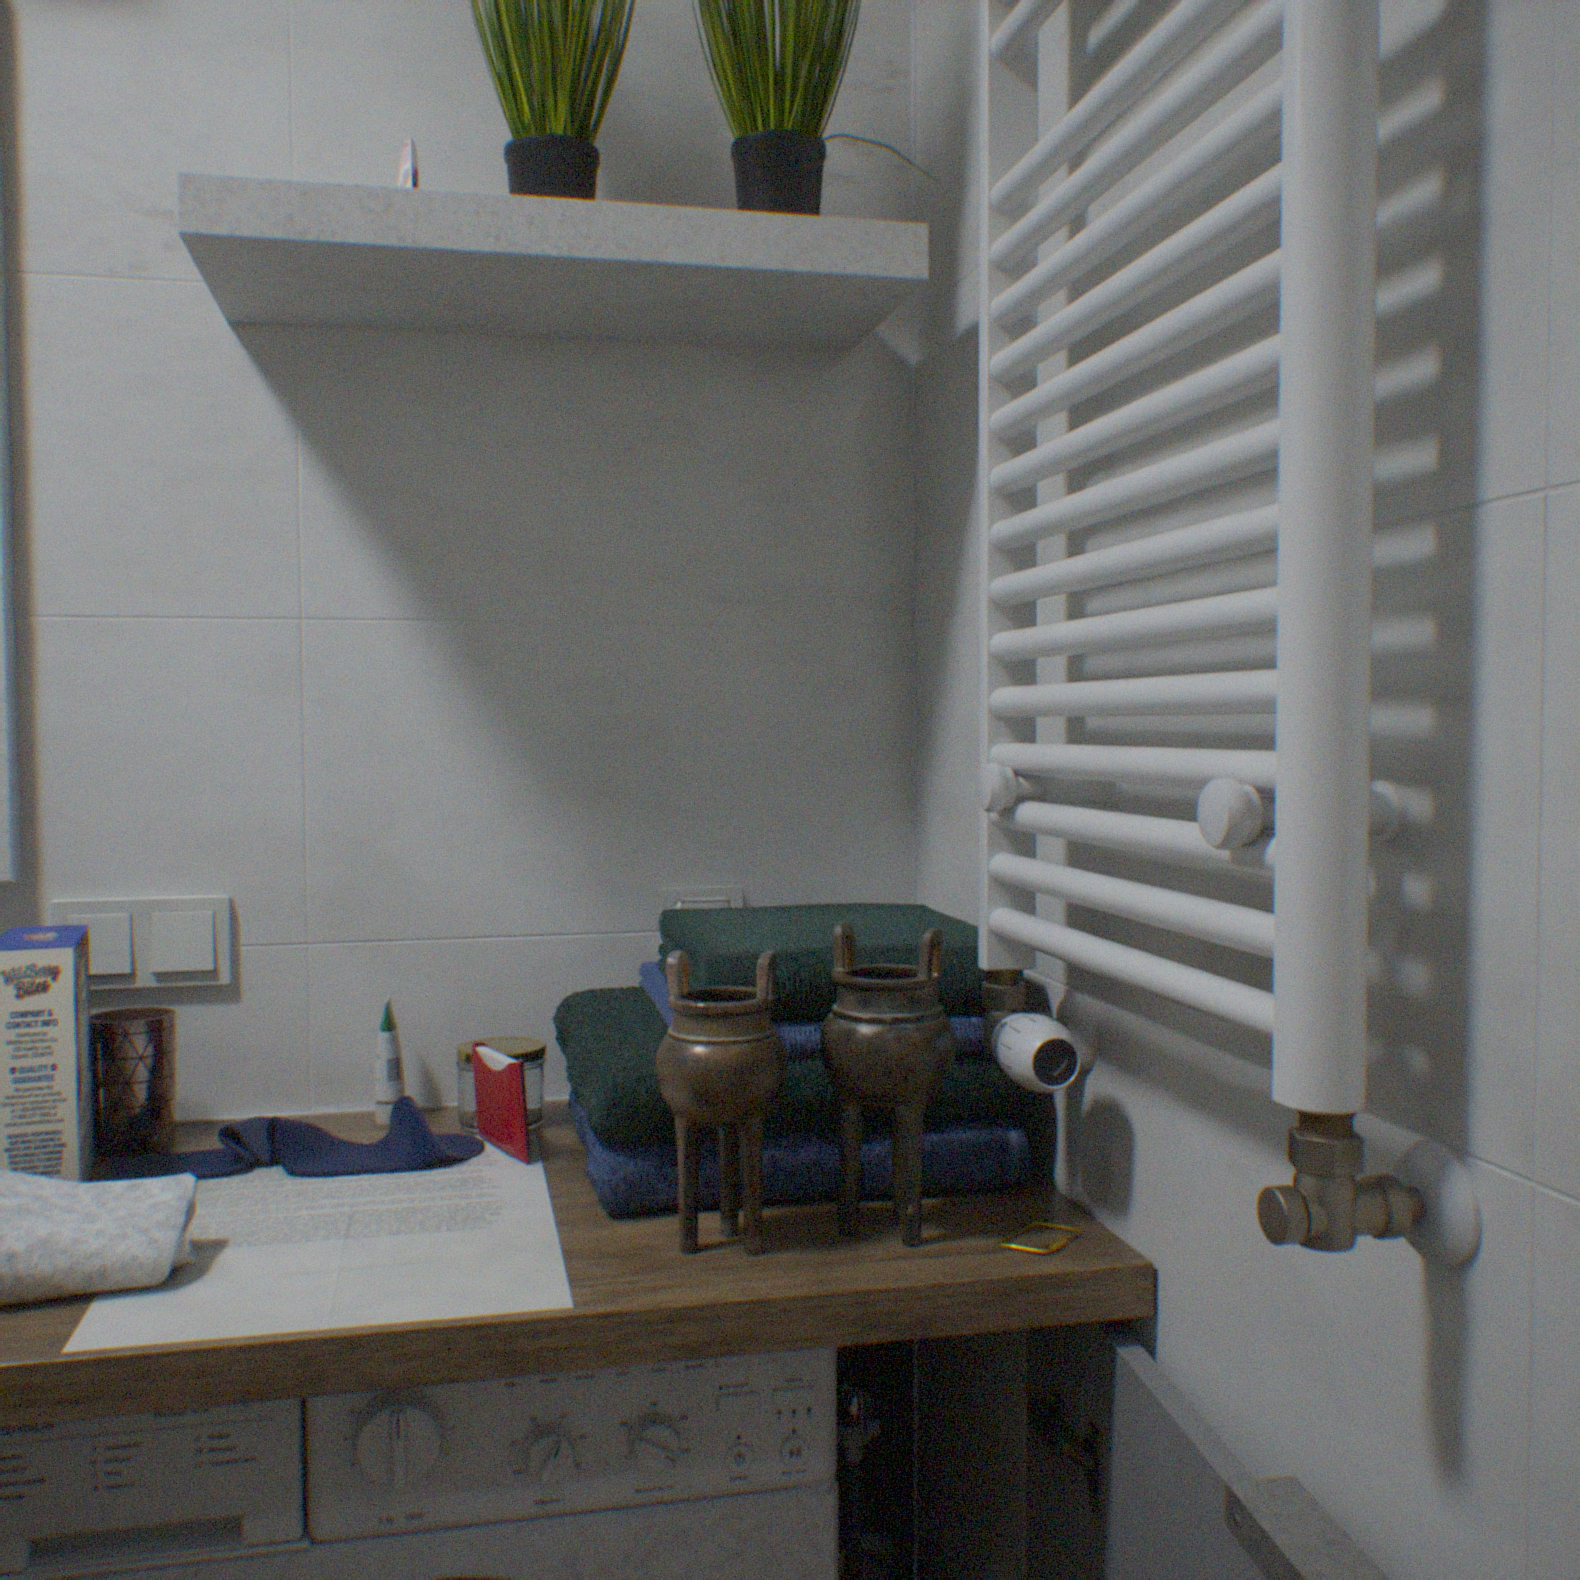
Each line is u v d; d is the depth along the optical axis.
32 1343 0.900
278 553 1.400
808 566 1.509
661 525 1.476
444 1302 0.960
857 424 1.514
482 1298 0.966
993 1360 1.344
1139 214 0.863
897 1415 1.564
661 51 1.456
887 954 1.170
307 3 1.385
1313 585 0.693
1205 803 0.751
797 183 1.282
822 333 1.432
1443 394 0.721
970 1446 1.408
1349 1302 0.808
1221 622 0.774
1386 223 0.762
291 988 1.420
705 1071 1.012
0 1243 0.951
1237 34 0.748
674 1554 1.089
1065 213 0.973
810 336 1.443
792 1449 1.098
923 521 1.504
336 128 1.395
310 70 1.388
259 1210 1.144
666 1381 1.079
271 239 1.148
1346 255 0.683
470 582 1.439
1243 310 0.759
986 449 1.095
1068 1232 1.087
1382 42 0.764
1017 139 1.089
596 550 1.463
